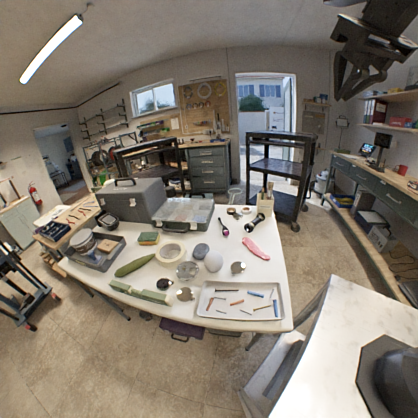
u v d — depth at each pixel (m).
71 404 0.318
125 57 1.434
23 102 1.258
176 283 0.439
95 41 0.881
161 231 0.677
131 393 0.445
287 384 0.171
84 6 0.461
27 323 0.568
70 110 2.358
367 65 0.088
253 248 0.531
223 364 0.626
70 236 0.600
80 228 0.676
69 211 0.835
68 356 0.538
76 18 0.510
